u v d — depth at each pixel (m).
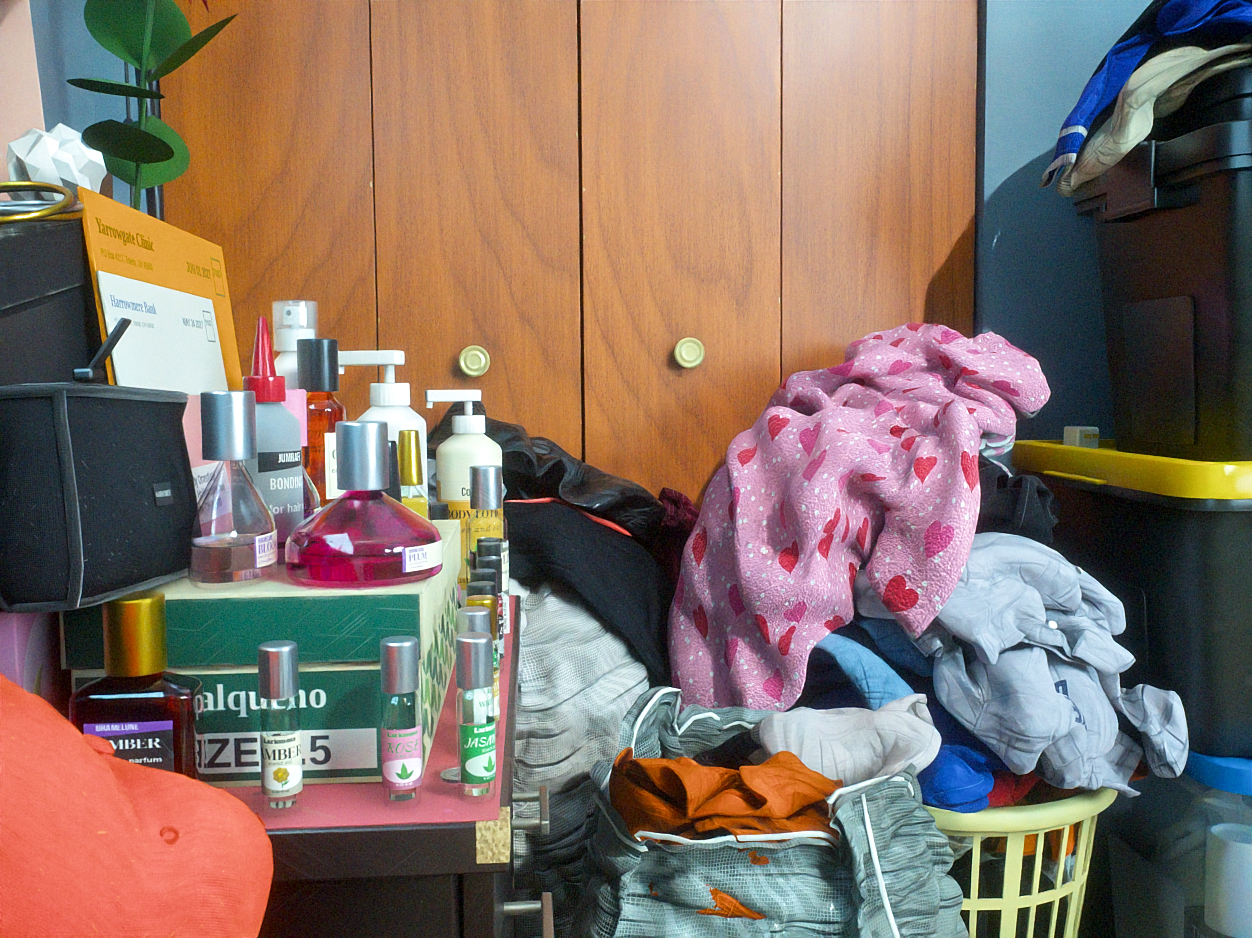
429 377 1.723
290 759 0.580
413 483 0.830
